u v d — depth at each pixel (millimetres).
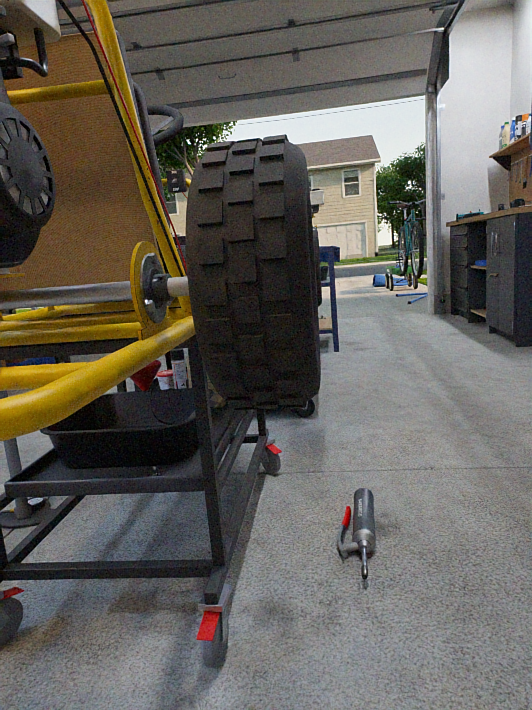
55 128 845
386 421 2145
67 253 943
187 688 905
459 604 1049
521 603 1040
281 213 469
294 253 474
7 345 862
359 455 1821
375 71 4513
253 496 1582
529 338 3297
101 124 835
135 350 563
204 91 4689
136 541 1389
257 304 476
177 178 1430
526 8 4238
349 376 2946
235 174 500
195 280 488
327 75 4546
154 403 1405
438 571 1155
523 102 4360
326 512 1449
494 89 4645
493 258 3602
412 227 5984
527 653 920
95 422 1385
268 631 1018
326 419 2236
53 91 767
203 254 476
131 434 1107
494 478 1569
